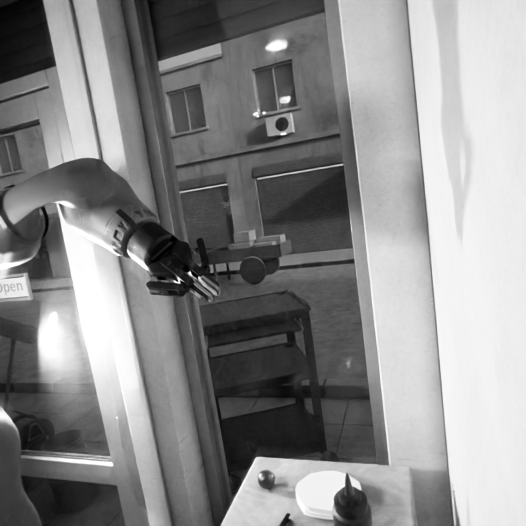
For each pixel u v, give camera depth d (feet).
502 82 0.686
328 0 2.978
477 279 1.100
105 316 3.716
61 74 3.396
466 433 1.687
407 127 2.655
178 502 3.829
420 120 2.458
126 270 3.542
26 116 3.648
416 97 2.583
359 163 2.789
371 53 2.643
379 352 2.979
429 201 2.414
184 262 2.167
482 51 0.800
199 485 3.971
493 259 0.885
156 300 3.583
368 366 3.378
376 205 2.803
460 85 1.063
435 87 1.581
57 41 3.352
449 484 2.994
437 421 2.936
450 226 1.559
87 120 3.353
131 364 3.709
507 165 0.705
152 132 3.610
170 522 3.857
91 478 4.205
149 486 3.906
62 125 3.495
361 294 3.290
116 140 3.345
